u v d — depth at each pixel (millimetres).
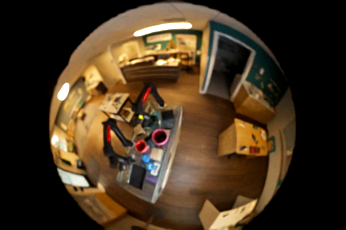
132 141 803
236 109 1846
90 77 2069
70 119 2009
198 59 3196
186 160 1544
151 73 2656
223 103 2178
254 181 906
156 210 979
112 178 1337
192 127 1877
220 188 1138
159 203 1099
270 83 608
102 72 2277
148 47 3041
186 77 2928
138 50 2791
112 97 1581
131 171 658
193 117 2001
